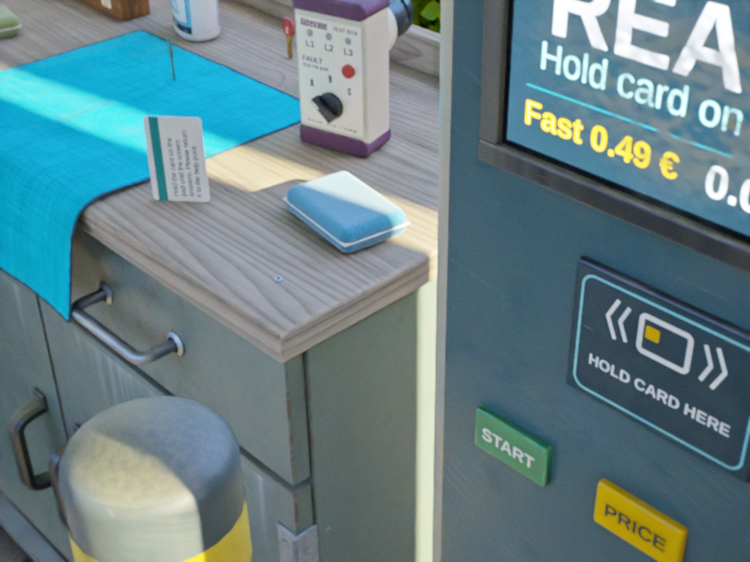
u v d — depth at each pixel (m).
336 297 0.915
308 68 1.106
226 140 1.160
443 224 0.519
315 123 1.135
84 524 0.681
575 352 0.476
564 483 0.520
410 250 0.974
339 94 1.100
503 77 0.446
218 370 1.005
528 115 0.445
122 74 1.313
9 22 1.408
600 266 0.448
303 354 0.926
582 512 0.519
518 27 0.431
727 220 0.395
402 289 0.959
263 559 1.091
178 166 1.036
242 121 1.199
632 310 0.442
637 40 0.394
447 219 0.515
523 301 0.492
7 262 1.154
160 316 1.050
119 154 1.134
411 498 1.125
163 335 1.061
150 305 1.056
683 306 0.424
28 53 1.376
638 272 0.437
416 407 1.067
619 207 0.425
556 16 0.416
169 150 1.028
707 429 0.438
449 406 0.563
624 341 0.452
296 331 0.884
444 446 0.580
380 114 1.117
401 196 1.057
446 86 0.482
